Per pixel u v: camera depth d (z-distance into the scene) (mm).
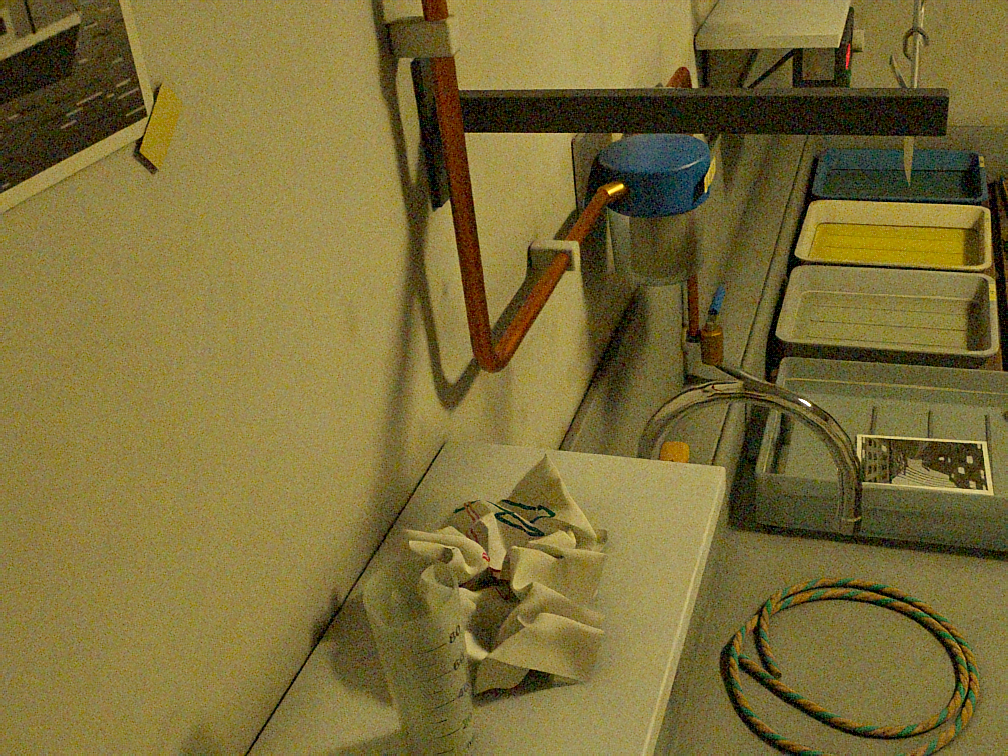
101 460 451
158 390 483
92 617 452
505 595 636
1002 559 1422
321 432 626
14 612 410
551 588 626
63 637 436
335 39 606
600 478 738
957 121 2410
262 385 563
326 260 616
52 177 409
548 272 903
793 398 1031
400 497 734
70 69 413
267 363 566
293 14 563
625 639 610
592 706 571
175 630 507
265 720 589
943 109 621
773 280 1861
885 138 2426
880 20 2353
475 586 641
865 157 2430
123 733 476
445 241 774
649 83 1329
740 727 1242
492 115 712
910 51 2367
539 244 943
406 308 721
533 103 699
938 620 1335
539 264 946
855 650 1320
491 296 869
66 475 432
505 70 861
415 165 717
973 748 1179
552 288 893
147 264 469
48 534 424
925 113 625
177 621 508
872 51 2392
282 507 591
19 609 412
